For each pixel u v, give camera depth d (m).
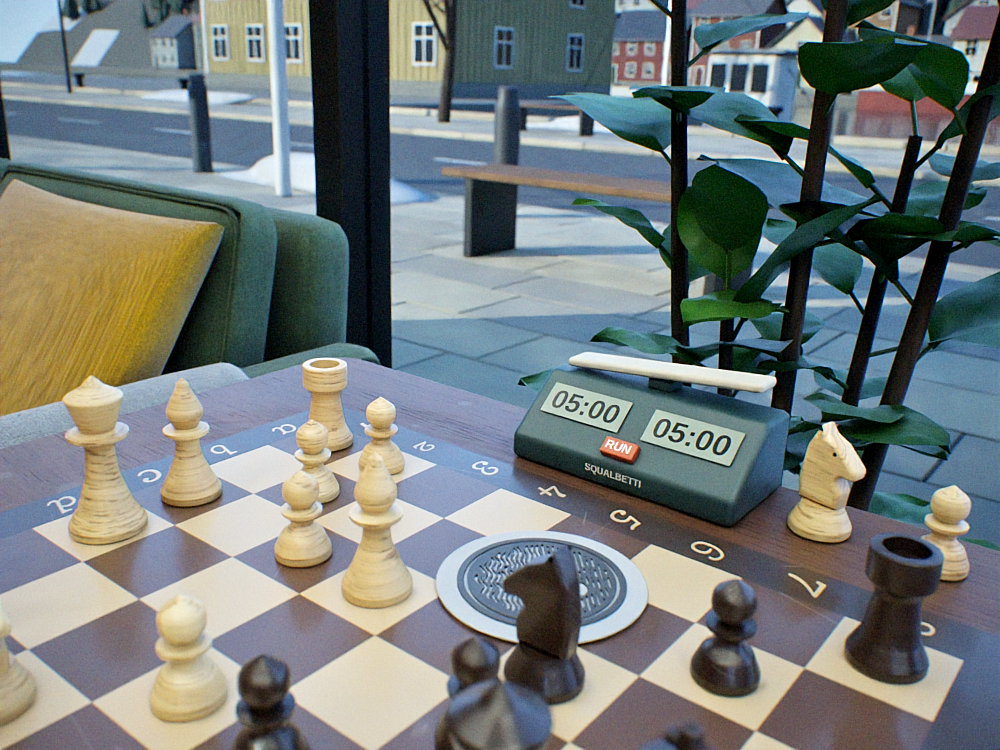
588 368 0.578
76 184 1.332
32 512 0.482
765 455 0.503
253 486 0.520
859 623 0.406
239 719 0.297
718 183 0.635
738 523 0.495
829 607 0.417
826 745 0.330
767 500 0.523
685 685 0.361
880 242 0.667
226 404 0.645
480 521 0.487
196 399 0.489
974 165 0.629
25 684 0.336
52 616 0.392
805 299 0.687
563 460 0.547
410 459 0.562
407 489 0.522
